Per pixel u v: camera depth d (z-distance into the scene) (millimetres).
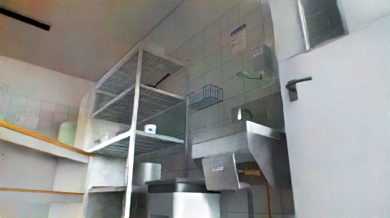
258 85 1625
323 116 1054
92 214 2478
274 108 1474
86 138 2579
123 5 2735
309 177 1042
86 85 4395
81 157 1987
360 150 918
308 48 1210
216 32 2099
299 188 1064
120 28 3106
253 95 1638
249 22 1819
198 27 2330
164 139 1956
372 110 916
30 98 3764
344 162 951
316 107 1086
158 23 3020
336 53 1069
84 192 2003
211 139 1321
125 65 2317
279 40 1322
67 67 4015
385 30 939
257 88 1626
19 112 3624
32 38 3283
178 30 2613
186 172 1970
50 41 3350
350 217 894
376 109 907
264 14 1721
